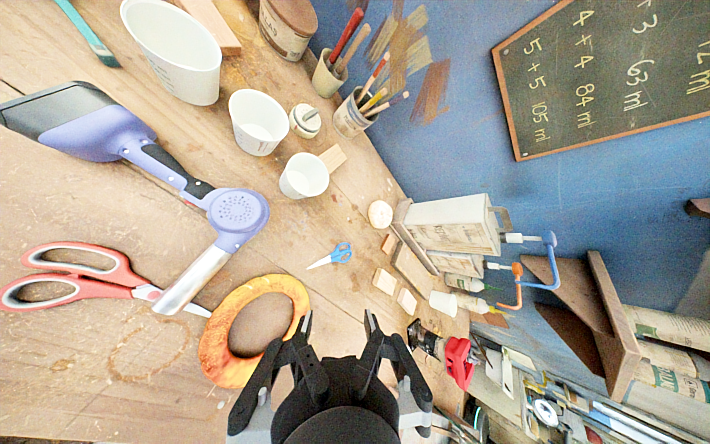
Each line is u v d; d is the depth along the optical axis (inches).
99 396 7.49
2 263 6.51
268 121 12.92
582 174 15.70
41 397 6.67
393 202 25.25
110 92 8.81
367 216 20.95
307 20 14.21
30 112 5.99
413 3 13.26
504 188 20.33
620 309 16.26
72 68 8.13
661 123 11.45
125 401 7.91
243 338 11.15
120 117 7.24
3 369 6.28
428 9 13.10
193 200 8.68
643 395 39.52
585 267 21.22
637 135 12.48
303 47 15.57
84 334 7.44
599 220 17.75
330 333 15.46
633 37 9.81
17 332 6.53
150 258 8.96
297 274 14.13
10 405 6.28
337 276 16.79
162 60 7.93
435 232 20.35
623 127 12.36
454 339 20.55
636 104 11.39
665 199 14.18
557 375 57.73
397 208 25.01
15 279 6.63
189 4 10.85
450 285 33.35
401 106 19.39
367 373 4.47
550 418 71.63
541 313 32.36
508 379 68.09
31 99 6.02
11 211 6.75
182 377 9.17
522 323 43.66
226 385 9.42
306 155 12.47
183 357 9.29
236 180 12.07
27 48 7.43
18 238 6.77
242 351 11.03
